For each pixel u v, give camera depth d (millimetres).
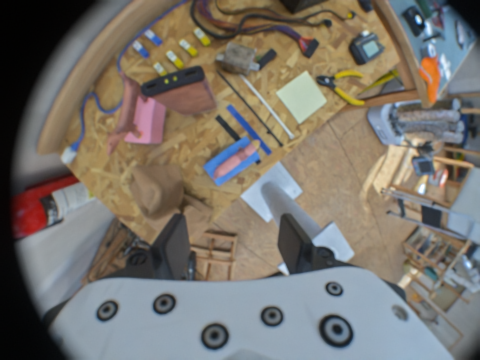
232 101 260
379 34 253
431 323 3270
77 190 264
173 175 275
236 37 213
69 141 184
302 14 214
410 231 2051
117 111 205
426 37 269
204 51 211
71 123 174
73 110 163
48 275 332
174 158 269
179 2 153
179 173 274
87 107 178
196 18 180
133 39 159
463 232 808
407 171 1536
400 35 273
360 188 1417
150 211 231
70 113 160
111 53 152
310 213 1367
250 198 1173
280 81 264
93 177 228
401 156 1429
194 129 261
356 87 298
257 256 1400
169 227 75
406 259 2424
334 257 69
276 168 1140
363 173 1364
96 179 232
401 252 2215
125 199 266
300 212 653
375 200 1534
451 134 633
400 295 51
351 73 273
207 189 307
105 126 206
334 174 1288
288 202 760
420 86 353
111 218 904
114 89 188
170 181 277
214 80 237
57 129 150
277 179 1171
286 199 799
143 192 225
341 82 288
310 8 209
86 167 216
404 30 254
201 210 299
